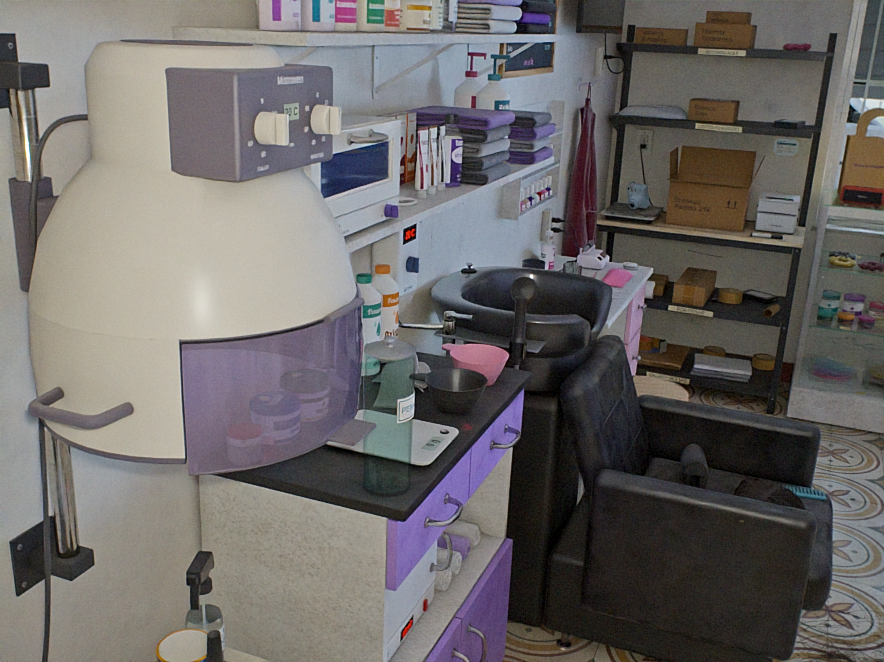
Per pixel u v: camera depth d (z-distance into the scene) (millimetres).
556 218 3610
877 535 3238
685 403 2743
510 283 2736
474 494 2285
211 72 896
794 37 4158
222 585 1728
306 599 1659
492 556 2215
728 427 2687
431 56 2030
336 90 1943
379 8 1648
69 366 954
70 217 958
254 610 1715
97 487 1438
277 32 1365
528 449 2489
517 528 2572
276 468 1645
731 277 4561
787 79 4217
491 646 2263
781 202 4103
